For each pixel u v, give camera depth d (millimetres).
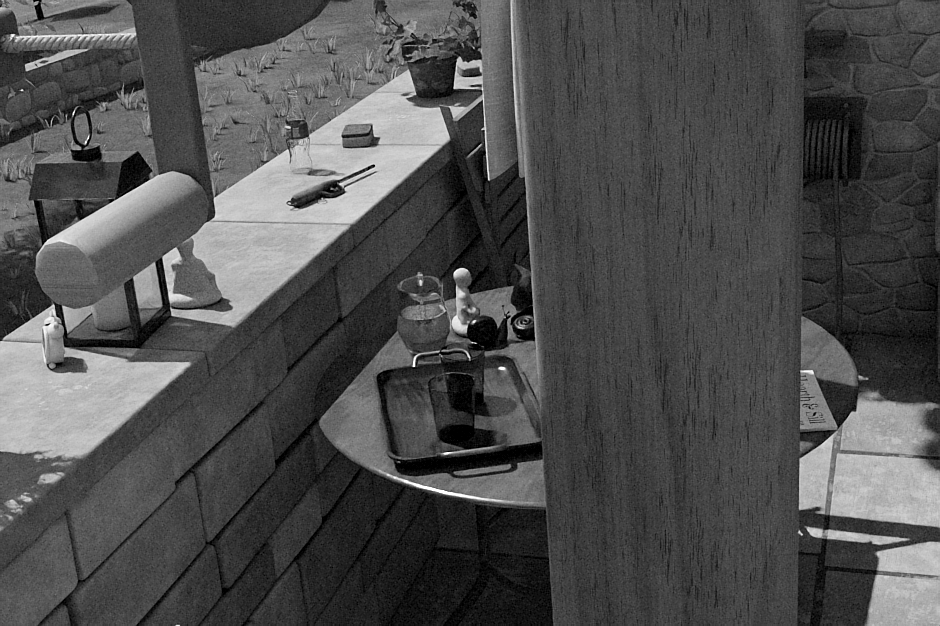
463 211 3369
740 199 413
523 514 3378
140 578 1979
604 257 433
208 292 2281
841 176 4060
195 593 2133
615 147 419
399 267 2961
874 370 3994
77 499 1786
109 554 1899
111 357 2107
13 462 1796
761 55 396
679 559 465
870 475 3433
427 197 3109
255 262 2473
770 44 394
